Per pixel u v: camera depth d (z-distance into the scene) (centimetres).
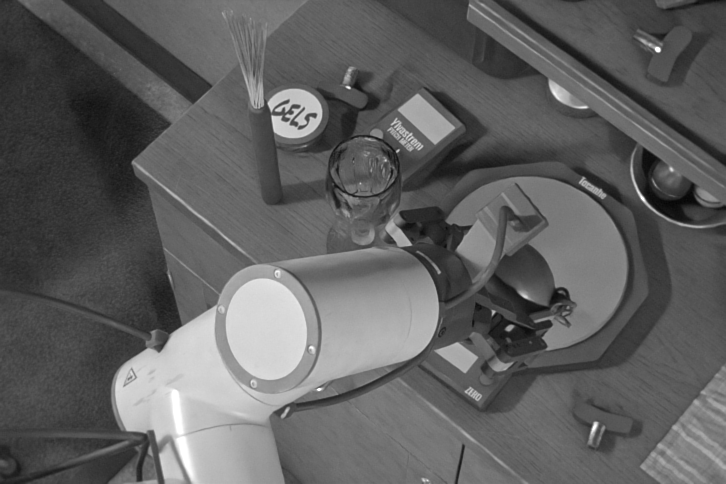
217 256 161.4
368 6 164.3
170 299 242.2
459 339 109.1
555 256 148.9
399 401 153.3
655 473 142.1
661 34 123.9
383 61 161.3
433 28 157.1
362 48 162.0
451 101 159.3
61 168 252.1
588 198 151.7
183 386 99.3
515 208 106.6
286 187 154.7
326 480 203.5
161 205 162.4
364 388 103.2
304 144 154.6
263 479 97.8
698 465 142.5
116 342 238.9
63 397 234.9
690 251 152.2
